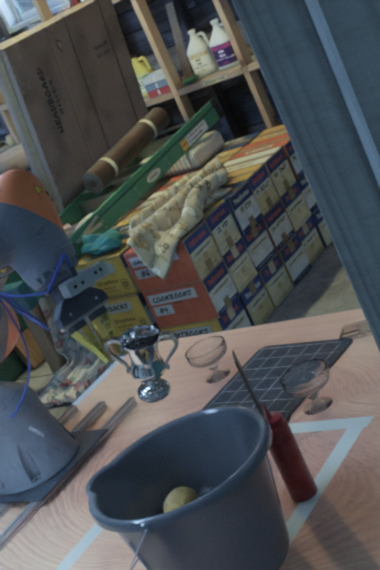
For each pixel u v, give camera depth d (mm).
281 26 844
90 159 5861
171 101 7587
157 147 6039
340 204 897
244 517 1797
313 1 811
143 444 2034
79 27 5828
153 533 1776
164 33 7343
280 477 2190
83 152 5815
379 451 2117
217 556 1796
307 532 1970
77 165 5770
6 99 5493
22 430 2590
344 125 859
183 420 2041
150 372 1857
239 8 854
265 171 5324
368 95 836
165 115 5974
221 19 6441
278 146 5512
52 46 5639
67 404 5219
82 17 5852
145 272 4876
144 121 5878
